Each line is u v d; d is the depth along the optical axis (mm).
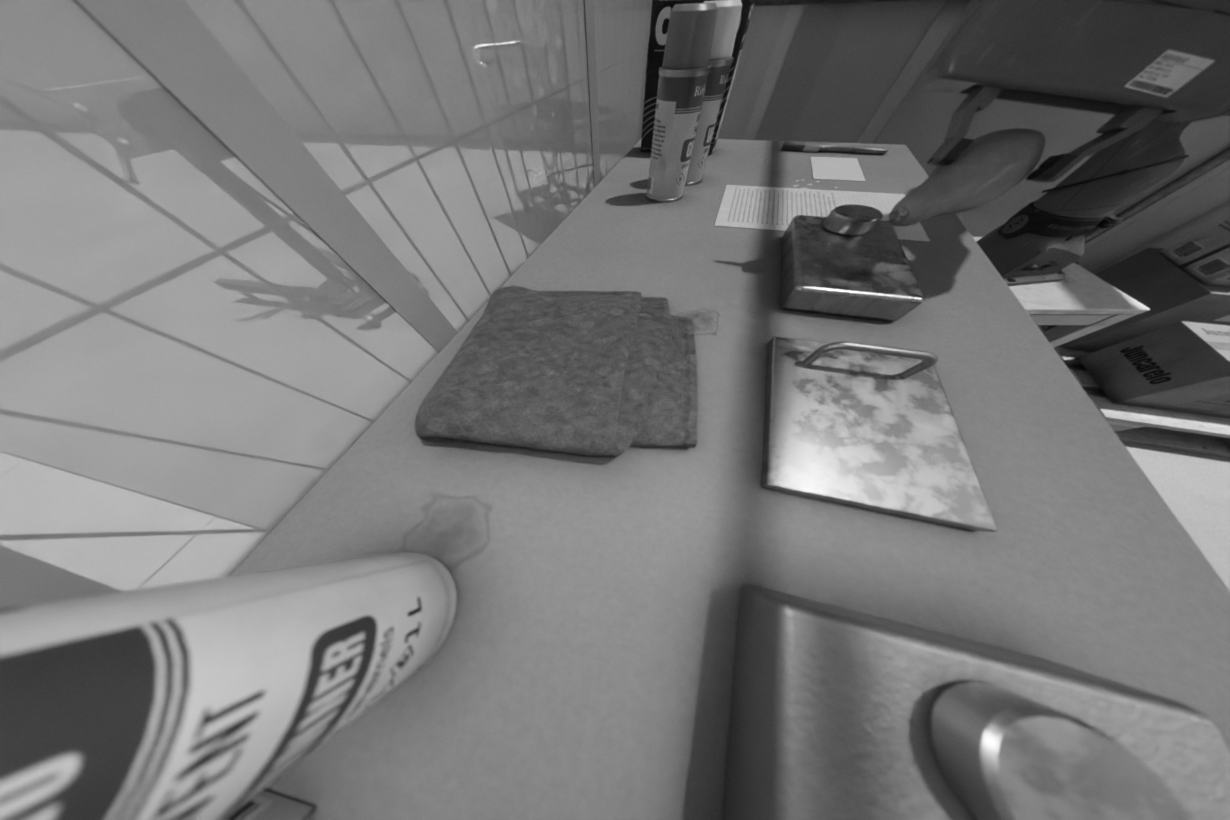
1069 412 232
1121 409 941
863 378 243
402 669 125
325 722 91
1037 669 115
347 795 130
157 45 136
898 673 114
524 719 142
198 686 65
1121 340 1018
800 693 111
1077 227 519
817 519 191
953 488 189
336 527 197
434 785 131
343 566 129
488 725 141
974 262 356
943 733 100
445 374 229
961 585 168
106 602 70
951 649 118
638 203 482
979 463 210
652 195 479
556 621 164
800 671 115
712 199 483
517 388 223
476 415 207
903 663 115
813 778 99
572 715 142
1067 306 576
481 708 145
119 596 74
